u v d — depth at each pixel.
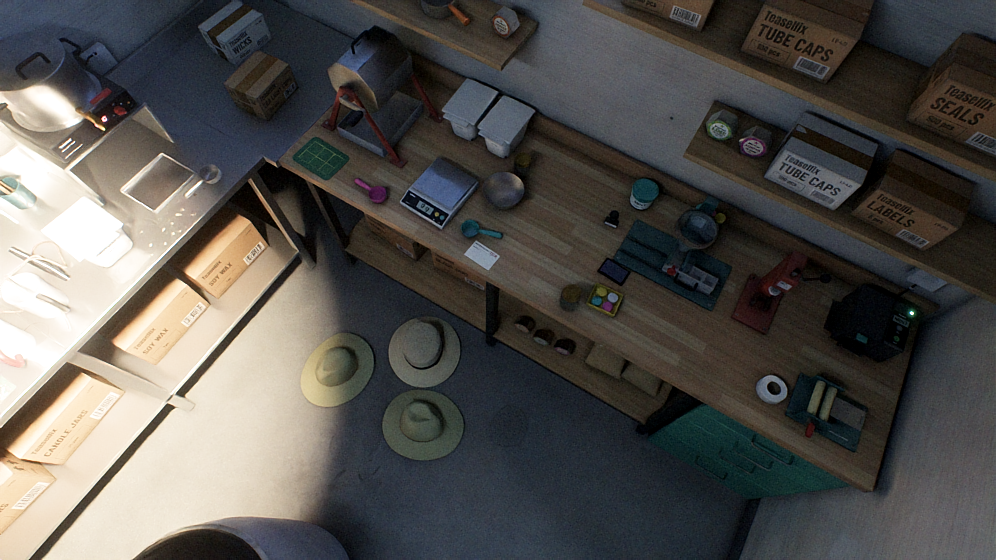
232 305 2.464
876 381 1.711
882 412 1.669
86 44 1.920
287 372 2.565
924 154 1.384
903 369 1.731
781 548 1.940
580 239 1.894
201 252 2.328
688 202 1.961
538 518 2.333
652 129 1.804
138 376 2.310
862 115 1.148
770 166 1.449
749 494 2.250
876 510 1.560
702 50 1.223
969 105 1.055
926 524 1.353
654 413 2.249
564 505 2.359
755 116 1.557
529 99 2.007
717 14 1.266
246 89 1.974
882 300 1.706
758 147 1.454
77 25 1.866
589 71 1.750
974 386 1.450
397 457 2.419
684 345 1.739
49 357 1.649
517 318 2.481
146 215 1.873
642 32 1.535
